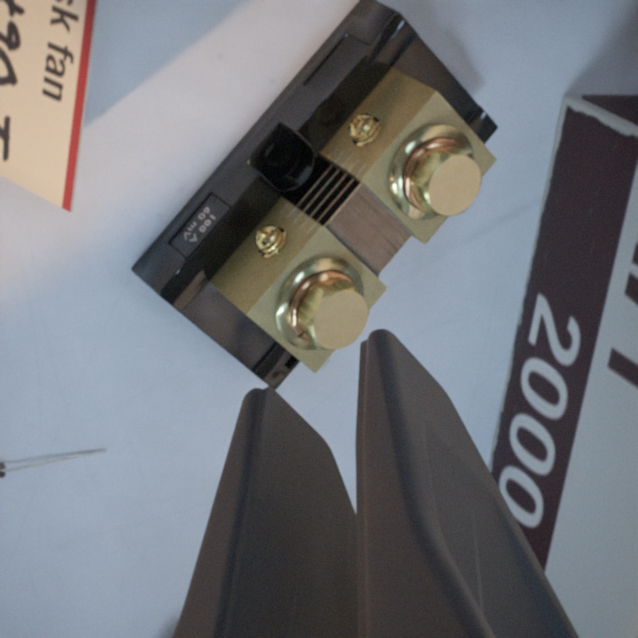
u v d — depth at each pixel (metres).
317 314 0.350
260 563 0.154
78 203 0.360
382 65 0.367
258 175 0.363
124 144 0.360
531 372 0.434
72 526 0.394
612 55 0.418
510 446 0.445
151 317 0.382
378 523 0.142
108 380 0.383
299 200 0.372
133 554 0.407
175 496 0.406
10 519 0.385
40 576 0.396
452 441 0.159
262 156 0.370
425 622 0.131
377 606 0.136
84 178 0.359
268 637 0.151
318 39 0.374
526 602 0.157
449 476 0.155
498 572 0.154
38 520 0.389
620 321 0.401
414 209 0.363
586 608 0.420
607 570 0.412
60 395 0.378
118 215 0.367
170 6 0.352
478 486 0.159
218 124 0.370
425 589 0.134
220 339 0.376
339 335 0.356
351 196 0.357
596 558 0.415
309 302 0.353
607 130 0.401
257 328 0.380
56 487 0.388
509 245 0.427
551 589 0.161
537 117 0.414
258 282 0.357
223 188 0.368
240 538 0.154
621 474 0.405
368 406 0.154
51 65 0.314
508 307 0.435
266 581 0.154
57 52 0.312
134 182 0.365
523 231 0.427
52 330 0.370
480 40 0.396
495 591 0.152
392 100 0.363
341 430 0.424
